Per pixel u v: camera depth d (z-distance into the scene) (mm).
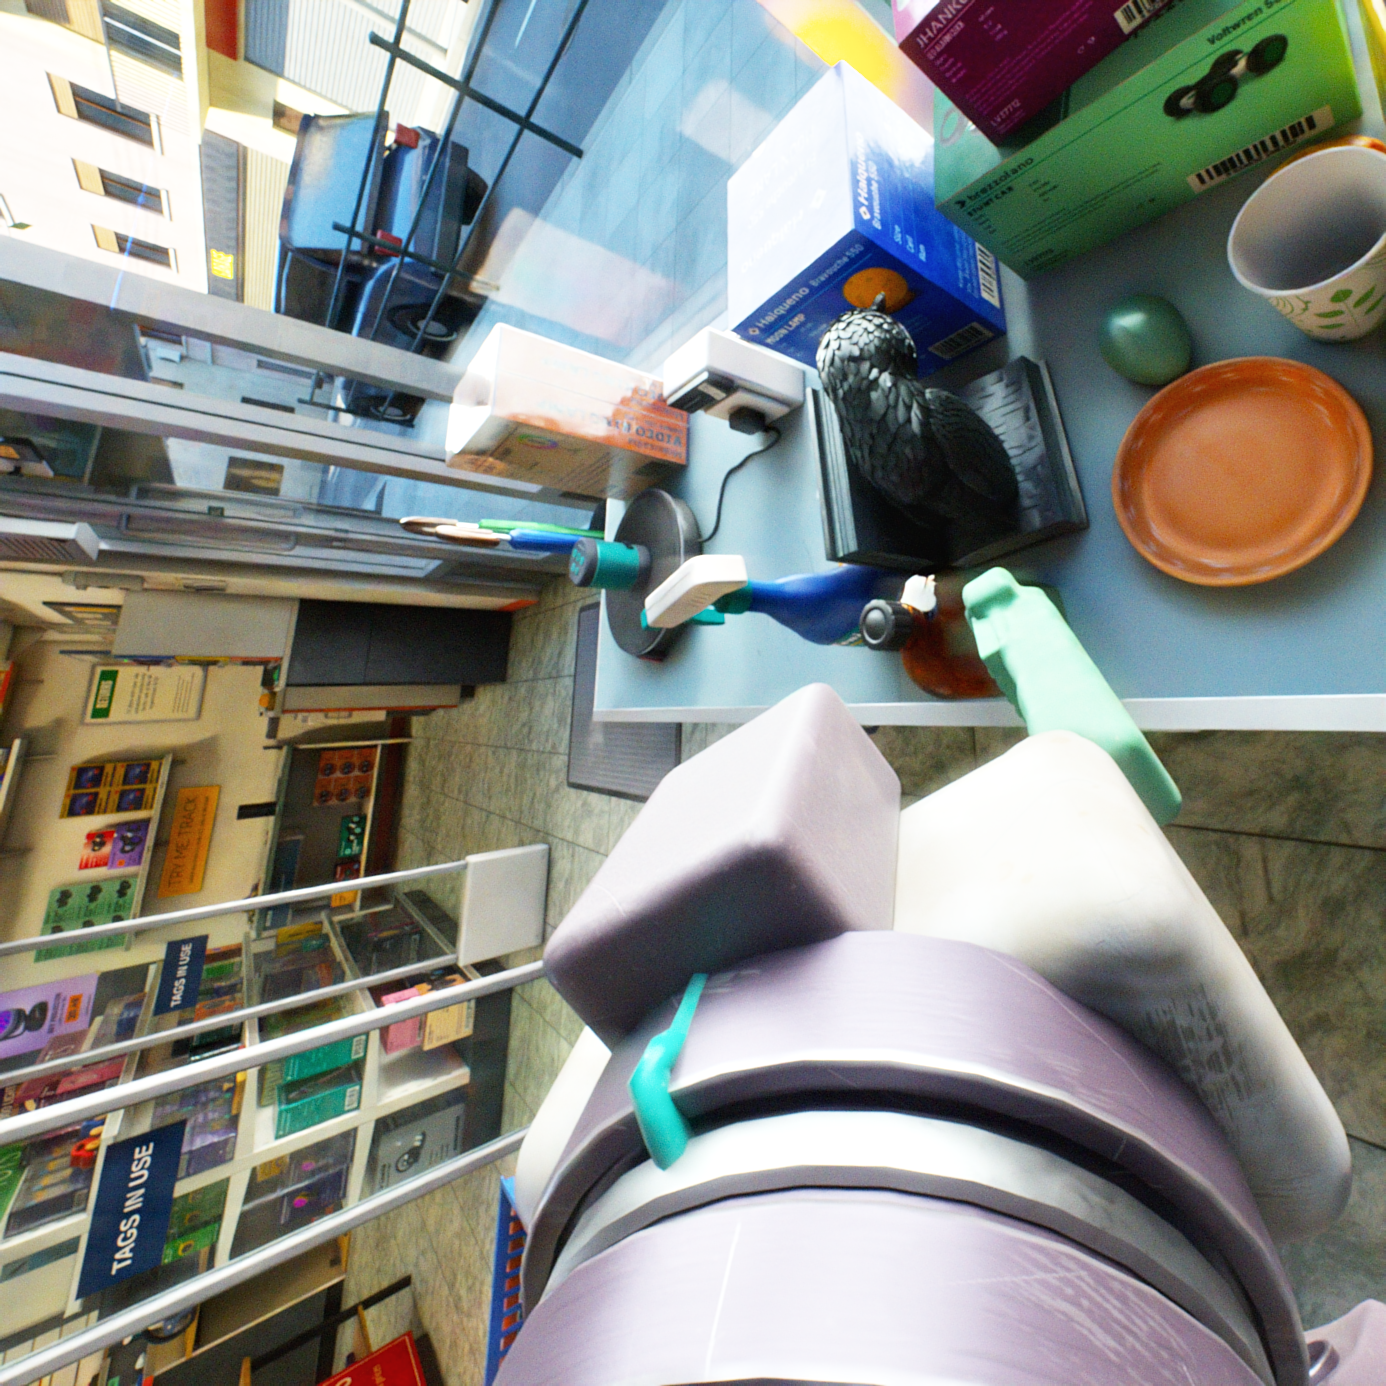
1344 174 345
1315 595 403
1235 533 434
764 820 60
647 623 492
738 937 59
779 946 59
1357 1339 85
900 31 390
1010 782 77
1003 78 416
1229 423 446
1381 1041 750
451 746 4082
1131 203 501
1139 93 405
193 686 4491
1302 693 401
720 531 947
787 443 852
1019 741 1148
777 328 580
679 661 983
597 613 2624
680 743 2006
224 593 2737
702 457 1020
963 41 391
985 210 508
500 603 3244
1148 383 474
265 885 4228
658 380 1039
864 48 580
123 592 2643
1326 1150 60
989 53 400
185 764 4406
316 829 4796
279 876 4304
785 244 529
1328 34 367
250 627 2767
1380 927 764
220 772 4517
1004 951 59
